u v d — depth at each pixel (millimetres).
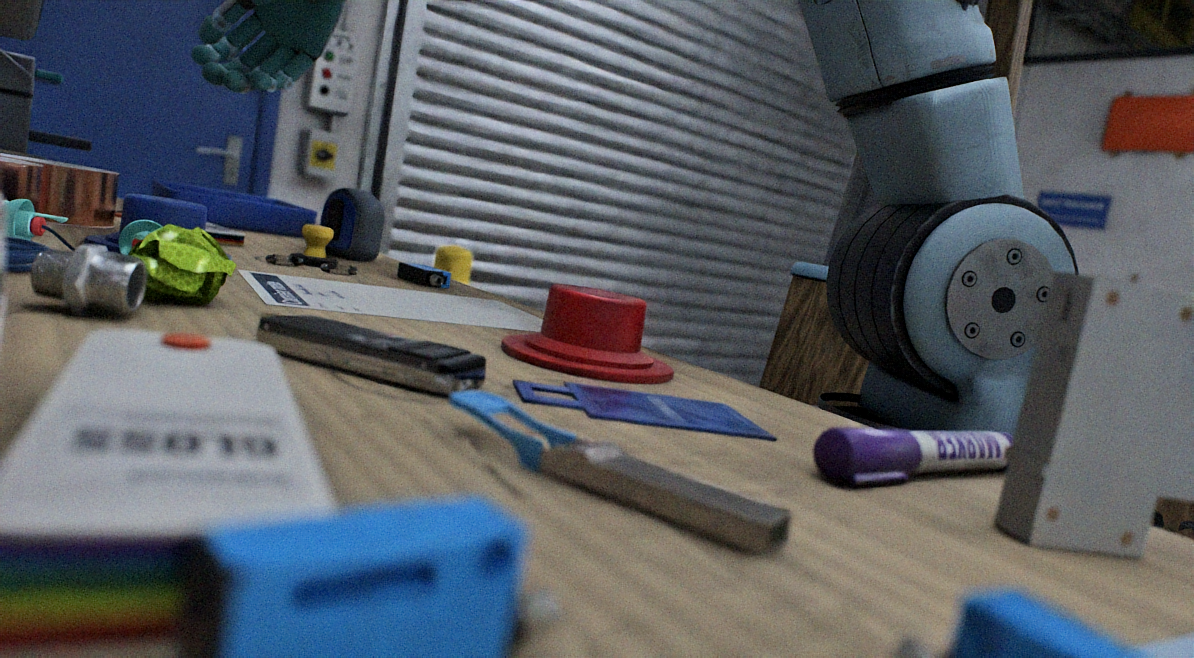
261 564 96
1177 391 258
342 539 107
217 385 204
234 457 155
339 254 828
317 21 750
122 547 119
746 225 3909
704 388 443
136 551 120
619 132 3380
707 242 3796
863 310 506
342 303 510
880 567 214
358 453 231
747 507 216
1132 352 253
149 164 2442
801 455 326
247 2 746
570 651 144
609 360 425
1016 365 464
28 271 419
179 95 2452
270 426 179
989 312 457
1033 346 463
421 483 216
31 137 859
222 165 2562
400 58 2752
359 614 105
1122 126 4556
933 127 456
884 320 478
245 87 744
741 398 433
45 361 264
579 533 201
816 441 297
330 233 705
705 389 440
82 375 191
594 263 3427
